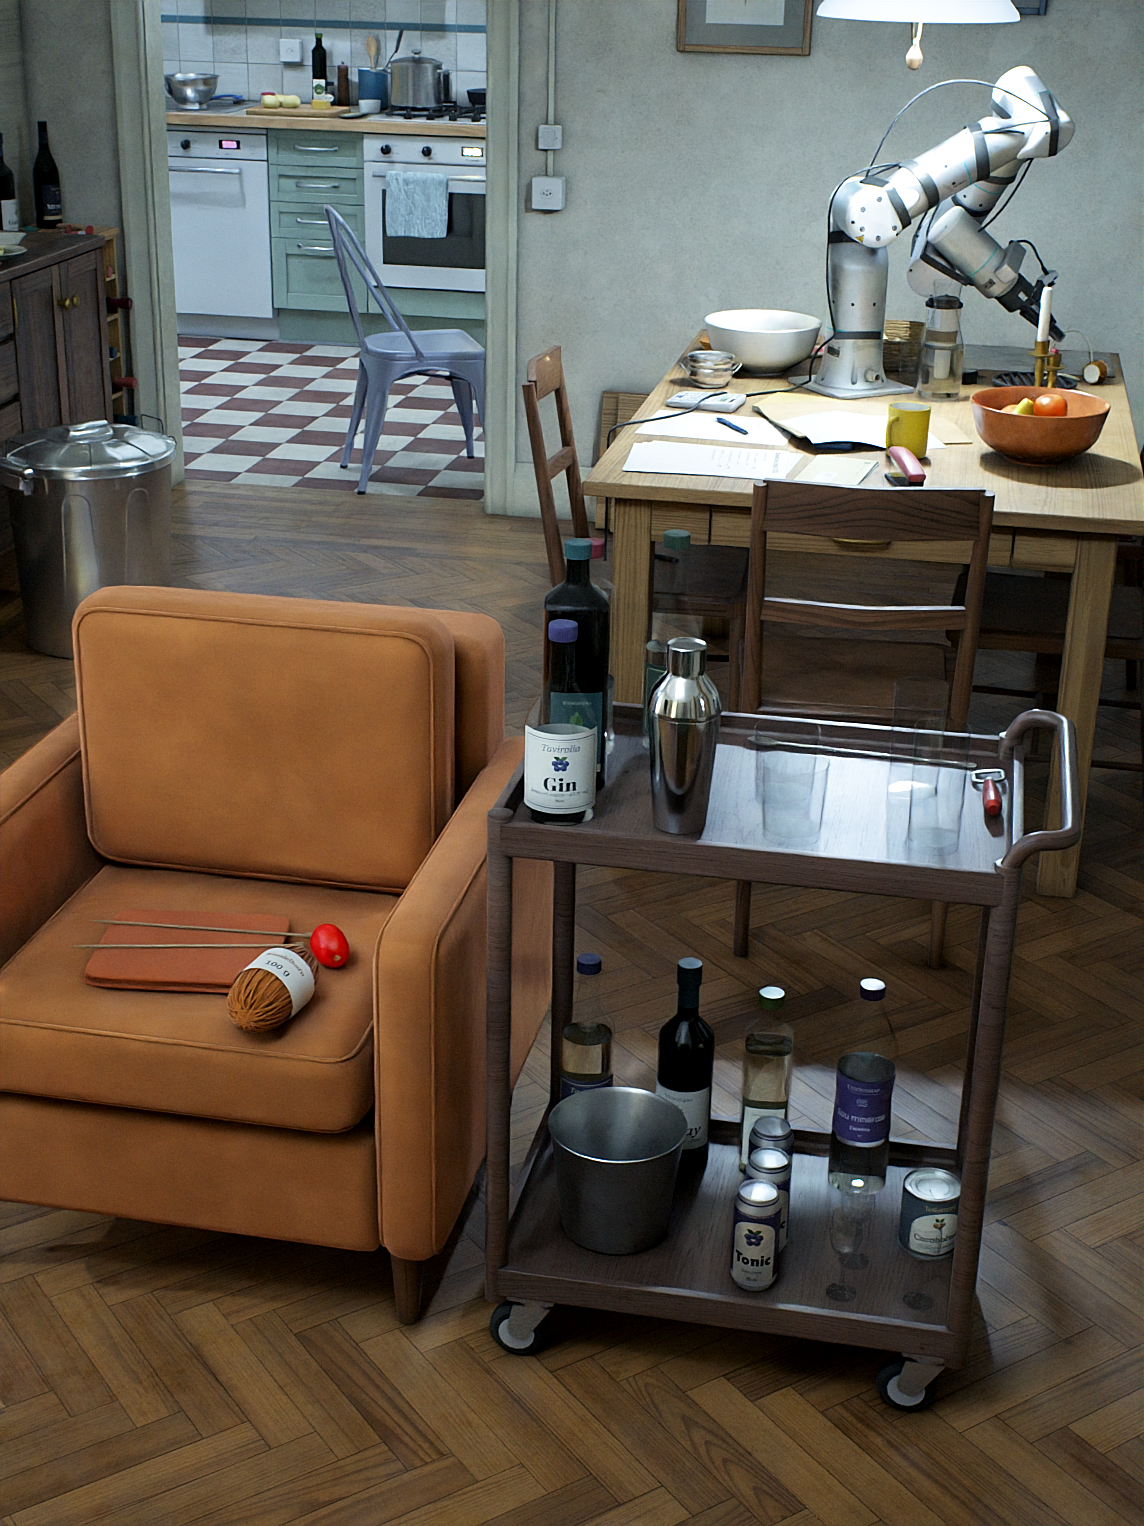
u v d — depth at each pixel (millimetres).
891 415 3946
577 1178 2621
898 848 2381
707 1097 2813
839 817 2459
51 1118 2659
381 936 2473
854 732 2673
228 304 8572
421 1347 2685
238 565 5776
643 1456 2505
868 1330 2522
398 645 2742
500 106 5861
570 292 6028
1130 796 4396
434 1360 2662
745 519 3794
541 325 6080
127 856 2945
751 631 3487
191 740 2848
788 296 5908
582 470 6207
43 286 5290
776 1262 2596
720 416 4264
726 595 4130
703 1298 2552
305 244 8411
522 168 5924
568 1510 2419
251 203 8397
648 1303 2571
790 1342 2709
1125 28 5479
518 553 5934
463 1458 2496
